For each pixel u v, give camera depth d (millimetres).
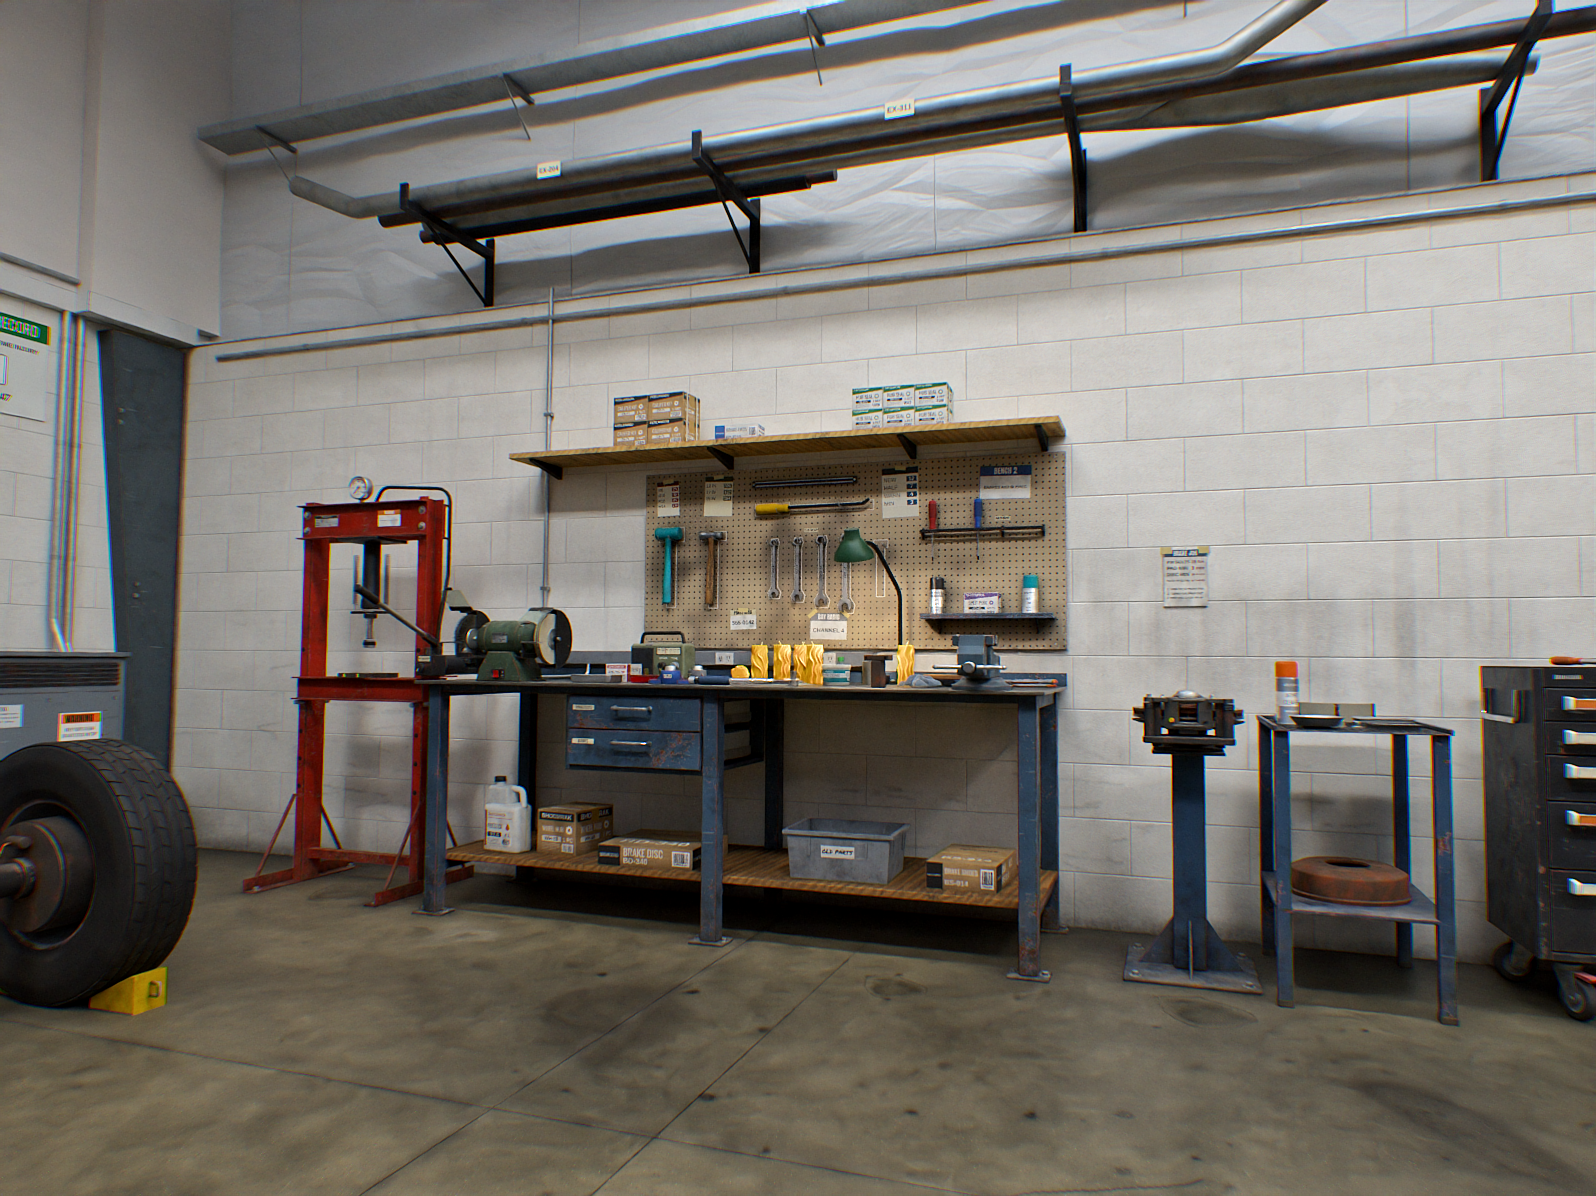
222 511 5467
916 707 4168
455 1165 2045
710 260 4751
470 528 4935
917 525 4185
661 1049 2659
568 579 4740
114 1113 2264
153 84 5375
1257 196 3991
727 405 4518
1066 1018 2914
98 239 5089
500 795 4149
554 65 4819
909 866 3901
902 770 4173
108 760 2964
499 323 4909
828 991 3134
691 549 4517
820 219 4577
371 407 5172
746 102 4710
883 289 4307
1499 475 3535
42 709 4326
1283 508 3755
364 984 3166
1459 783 3526
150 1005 2928
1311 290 3762
